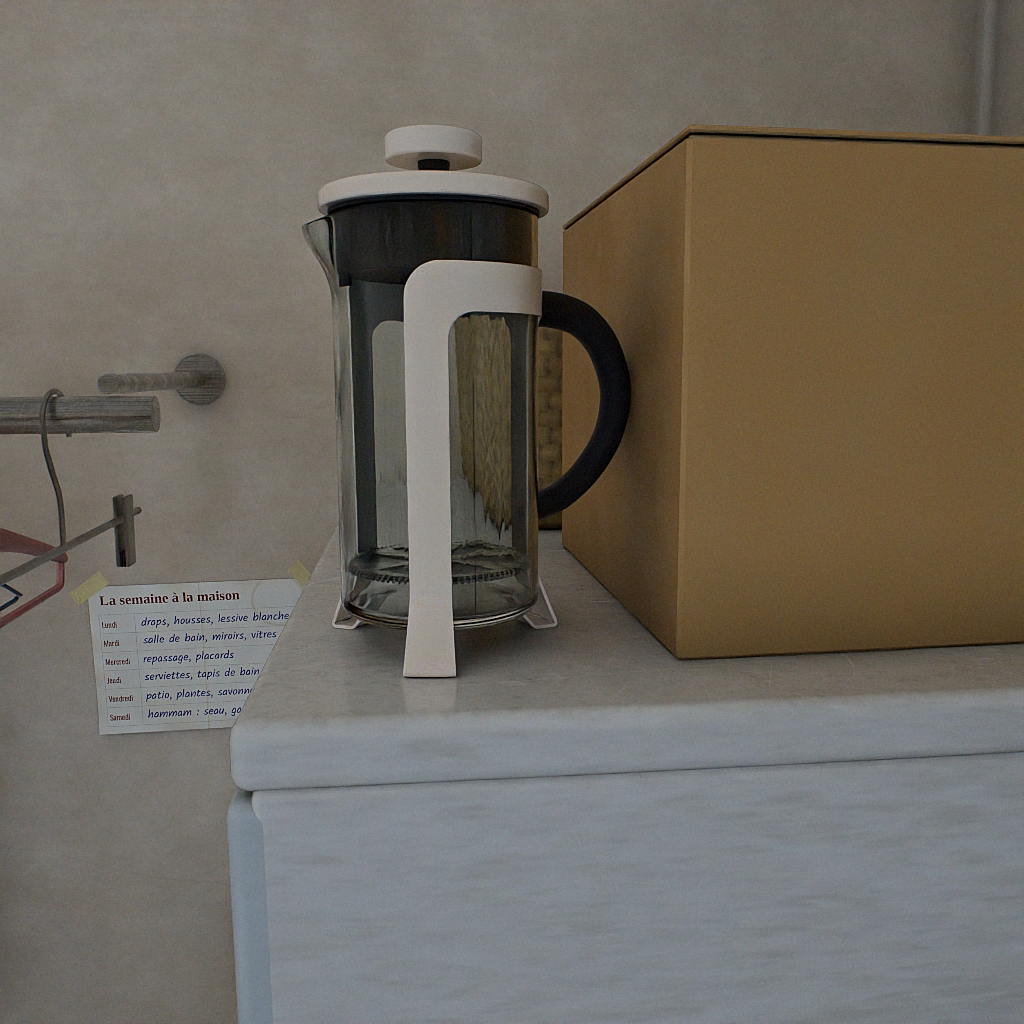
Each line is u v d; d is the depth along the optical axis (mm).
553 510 372
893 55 914
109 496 898
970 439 333
